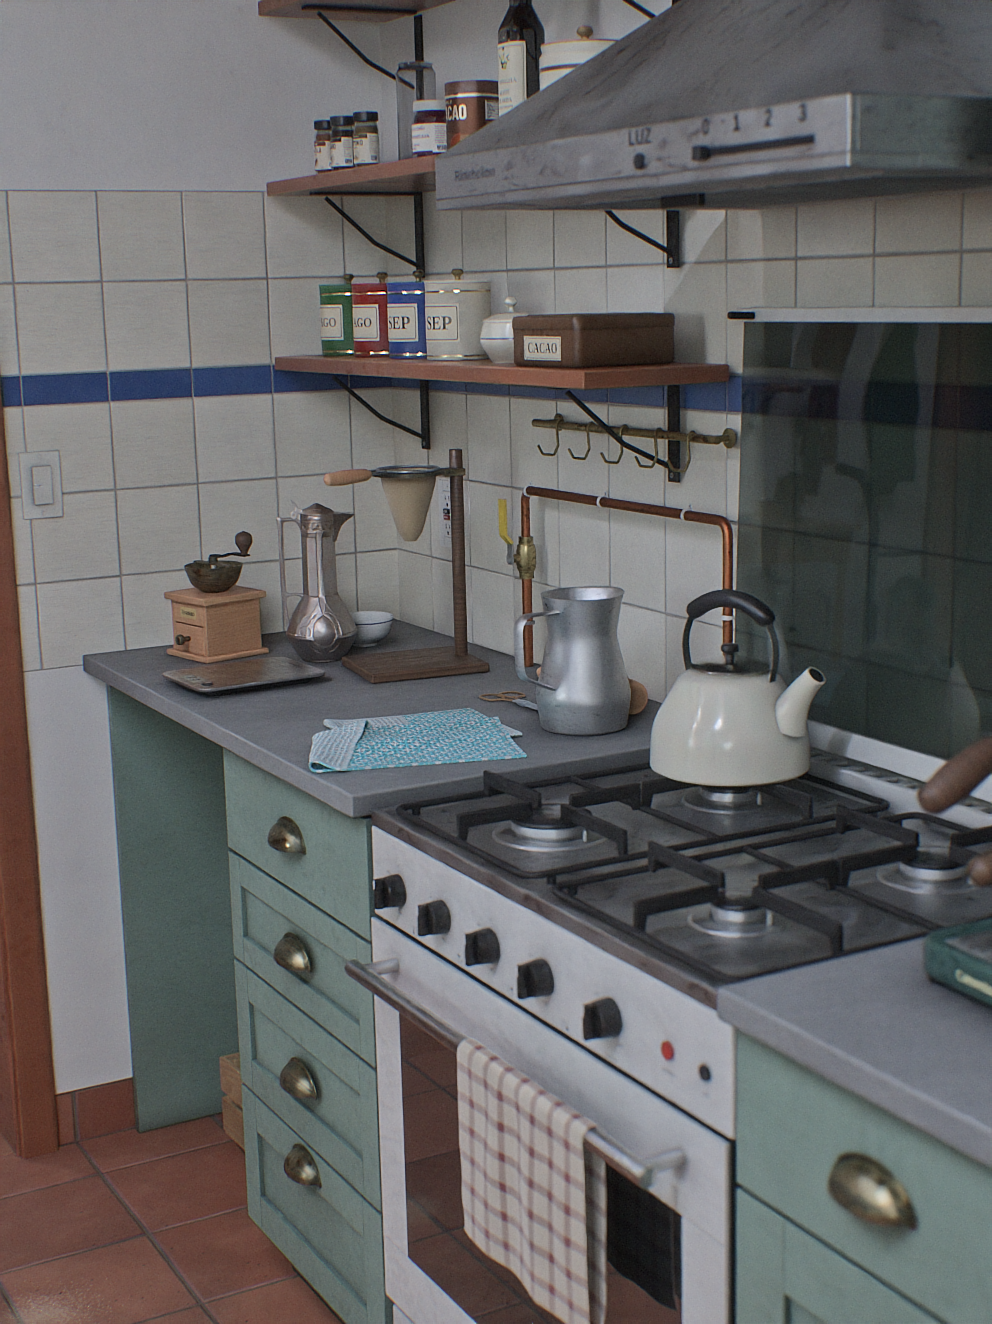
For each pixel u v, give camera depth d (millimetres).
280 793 2554
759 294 2467
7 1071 3336
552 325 2515
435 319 2882
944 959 1599
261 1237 3040
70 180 3111
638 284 2712
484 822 2158
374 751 2477
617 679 2569
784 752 2238
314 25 3274
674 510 2627
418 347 2994
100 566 3244
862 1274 1534
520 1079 1904
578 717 2556
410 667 2987
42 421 3154
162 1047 3427
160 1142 3393
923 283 2193
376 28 3331
